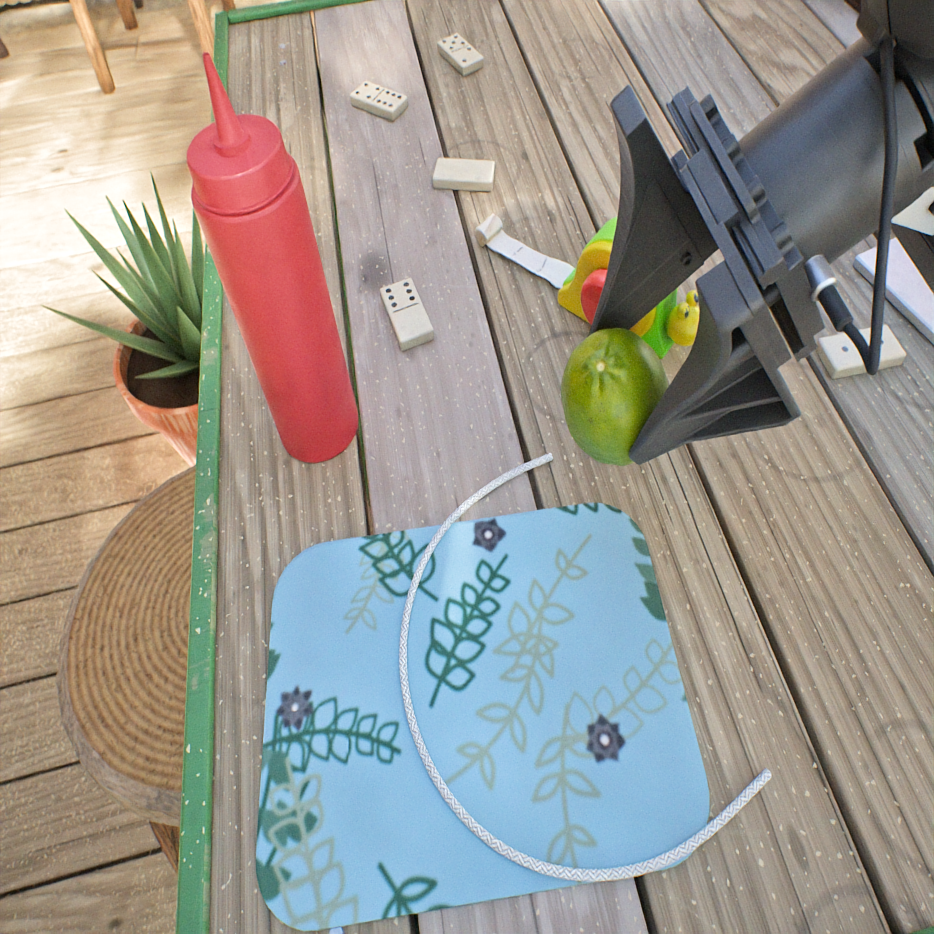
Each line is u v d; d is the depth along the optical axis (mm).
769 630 376
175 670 674
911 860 313
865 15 239
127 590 721
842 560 391
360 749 345
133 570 733
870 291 502
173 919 976
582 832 322
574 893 311
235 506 427
